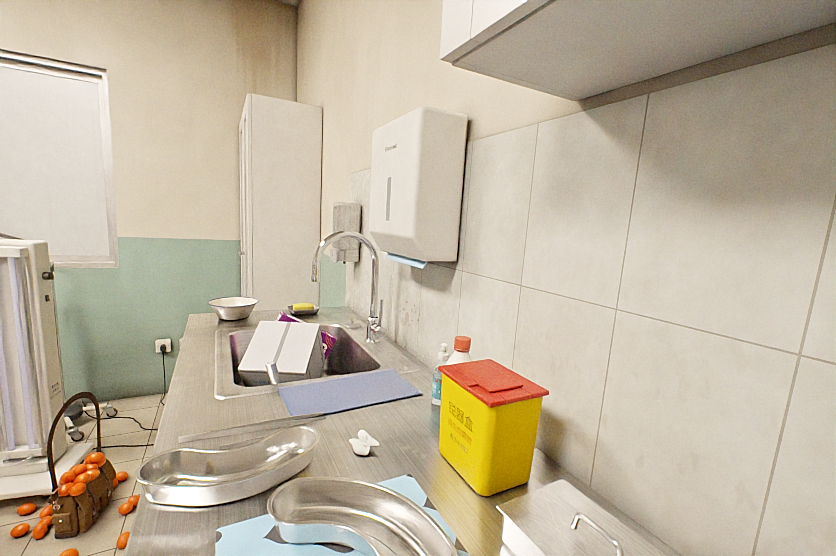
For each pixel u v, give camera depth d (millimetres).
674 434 487
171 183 2490
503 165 767
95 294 2404
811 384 373
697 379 462
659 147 496
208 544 455
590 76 515
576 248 614
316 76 2196
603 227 571
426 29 1051
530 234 704
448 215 877
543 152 672
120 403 2504
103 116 2343
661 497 503
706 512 456
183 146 2485
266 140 1970
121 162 2353
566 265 633
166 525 478
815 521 372
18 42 2065
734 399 429
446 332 973
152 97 2369
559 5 357
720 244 438
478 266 847
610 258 561
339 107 1802
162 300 2576
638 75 502
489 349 818
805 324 376
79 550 1432
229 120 2579
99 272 2394
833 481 361
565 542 434
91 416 2274
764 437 406
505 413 542
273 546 456
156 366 2626
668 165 487
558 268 648
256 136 1946
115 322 2476
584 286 602
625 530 457
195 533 469
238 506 516
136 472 509
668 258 489
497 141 782
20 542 1450
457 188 876
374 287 1205
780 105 389
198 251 2625
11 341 1603
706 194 450
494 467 553
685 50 428
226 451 567
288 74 2697
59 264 2327
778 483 397
